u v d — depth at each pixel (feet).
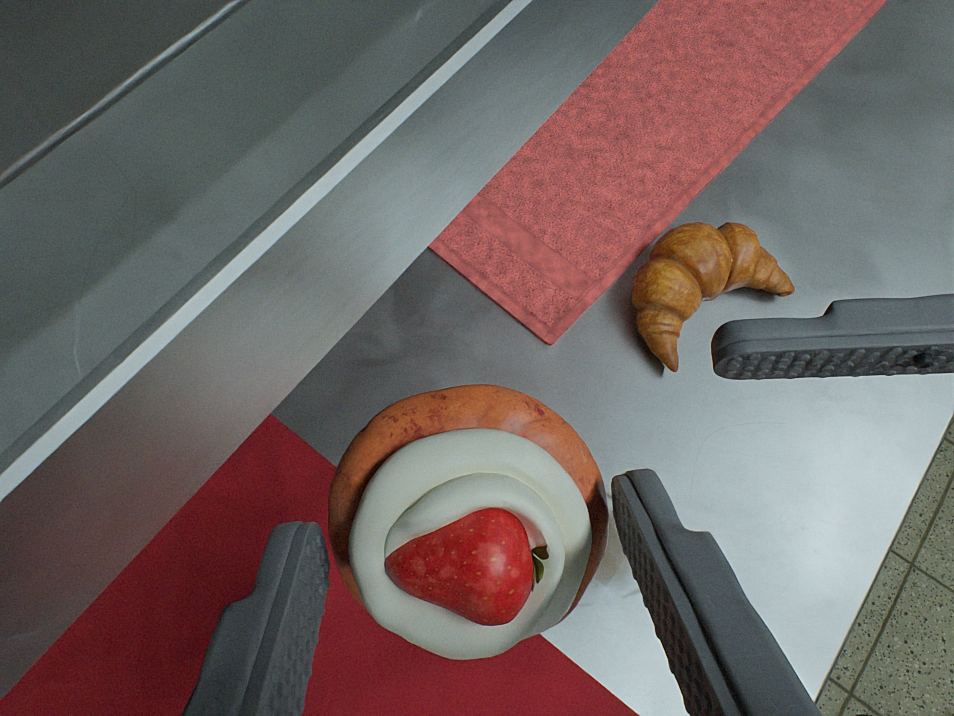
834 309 0.528
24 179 0.277
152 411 0.175
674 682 1.271
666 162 1.794
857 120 1.872
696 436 1.480
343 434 1.487
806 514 1.405
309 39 0.311
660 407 1.509
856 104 1.898
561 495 0.480
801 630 1.309
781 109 1.883
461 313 1.616
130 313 0.249
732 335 0.540
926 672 3.895
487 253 1.673
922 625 4.003
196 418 0.195
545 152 1.811
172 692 1.266
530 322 1.589
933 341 0.502
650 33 2.006
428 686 1.268
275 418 1.501
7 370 0.240
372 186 0.201
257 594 0.430
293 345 0.218
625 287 1.644
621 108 1.878
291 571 0.450
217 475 1.446
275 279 0.187
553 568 0.473
